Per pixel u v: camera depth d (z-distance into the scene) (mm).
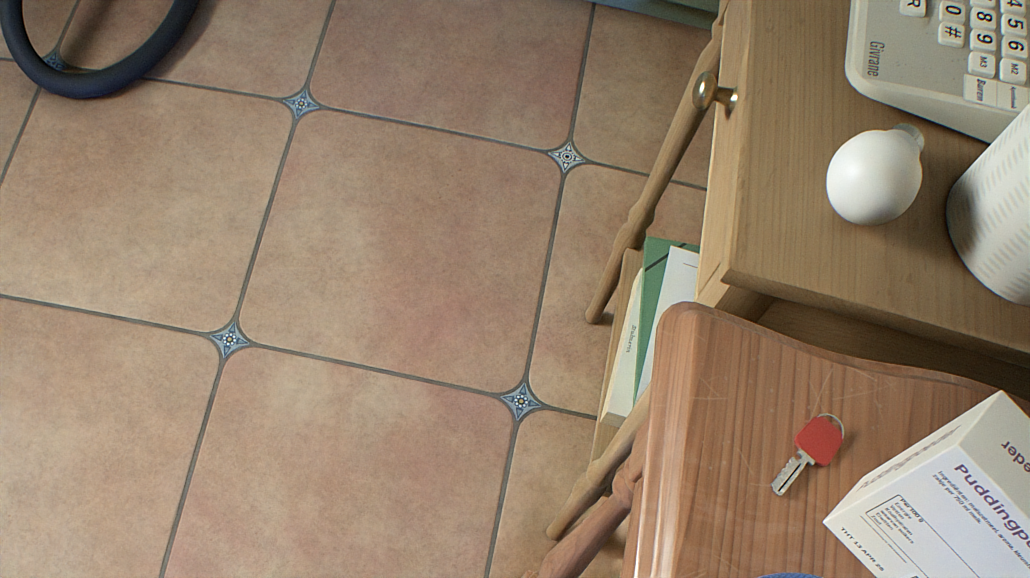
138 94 1470
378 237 1411
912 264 565
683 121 922
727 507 487
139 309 1384
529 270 1400
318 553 1303
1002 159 507
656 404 514
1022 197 496
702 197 1433
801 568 480
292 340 1373
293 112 1464
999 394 368
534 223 1418
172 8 1467
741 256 564
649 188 1048
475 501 1320
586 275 1399
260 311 1383
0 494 1321
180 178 1434
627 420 884
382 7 1512
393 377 1361
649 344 1079
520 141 1452
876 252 566
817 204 573
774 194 575
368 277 1396
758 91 593
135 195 1427
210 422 1345
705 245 690
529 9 1513
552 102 1470
